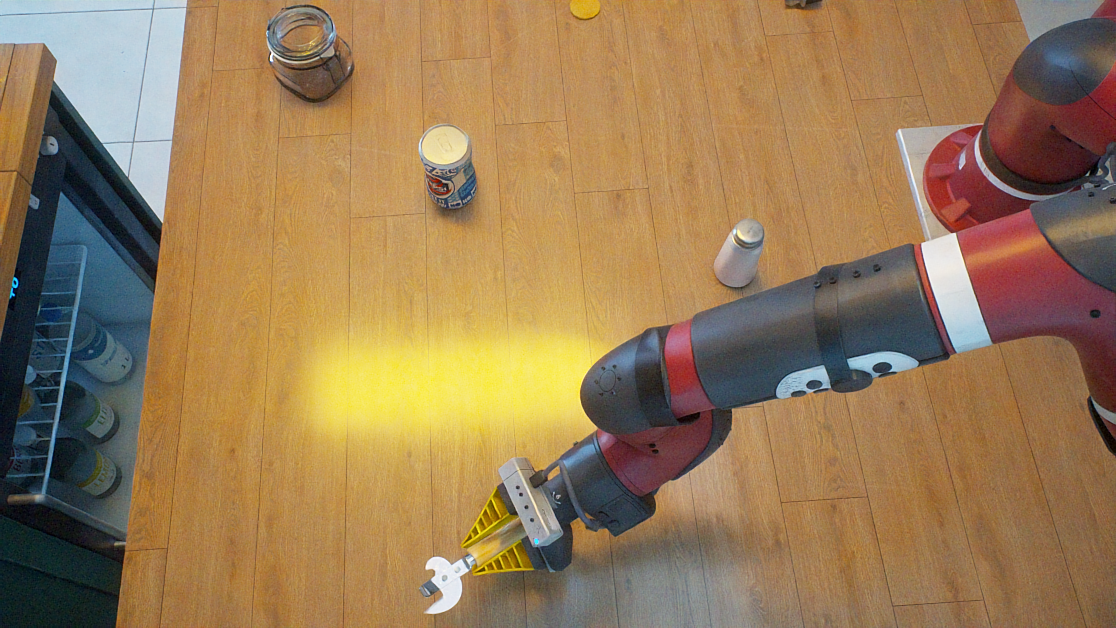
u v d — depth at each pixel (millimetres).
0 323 1151
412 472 1132
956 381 1173
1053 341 1194
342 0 1449
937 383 1172
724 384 734
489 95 1369
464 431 1153
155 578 1084
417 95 1371
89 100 2397
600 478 913
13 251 1189
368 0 1449
